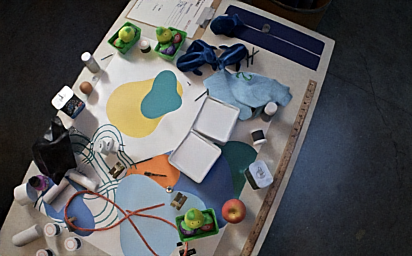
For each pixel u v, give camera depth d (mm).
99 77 980
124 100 955
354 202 1607
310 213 1591
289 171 894
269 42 1023
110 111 944
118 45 956
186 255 811
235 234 840
